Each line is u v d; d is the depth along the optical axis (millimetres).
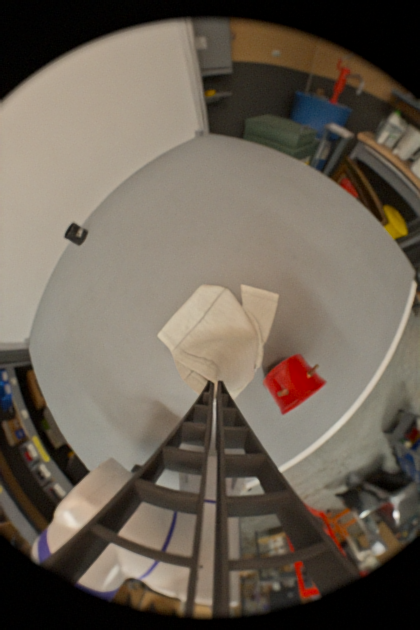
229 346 168
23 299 338
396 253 191
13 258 212
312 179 258
